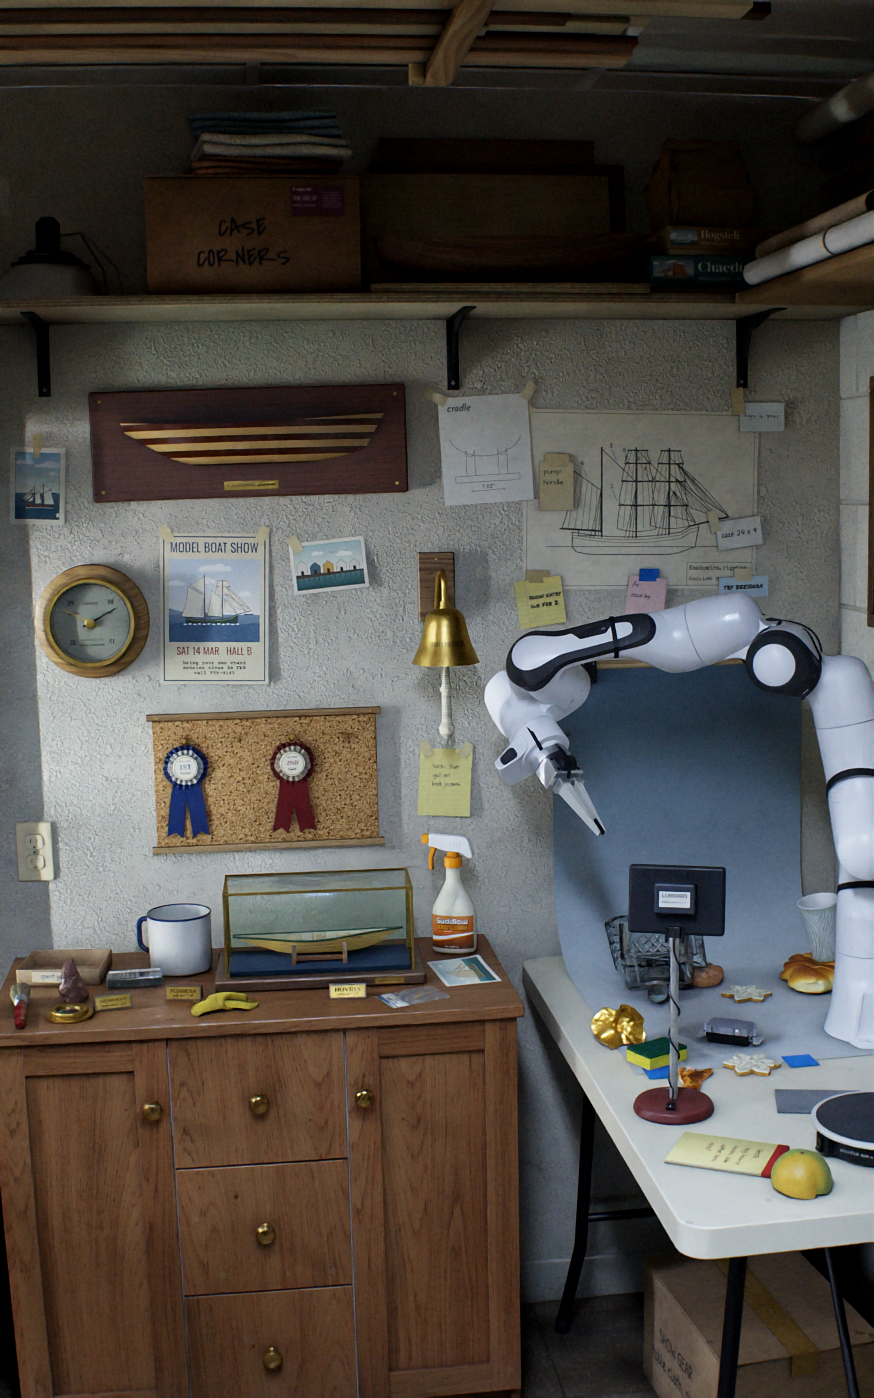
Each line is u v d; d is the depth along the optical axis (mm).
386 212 2879
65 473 2894
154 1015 2643
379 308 2741
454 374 2970
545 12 1900
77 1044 2585
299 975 2784
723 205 2817
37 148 2811
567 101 2939
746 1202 2024
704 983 2892
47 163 2817
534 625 3055
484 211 2905
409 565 3008
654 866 2318
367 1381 2737
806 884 3209
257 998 2729
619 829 3105
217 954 2990
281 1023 2618
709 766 3116
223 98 2848
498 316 2915
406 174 2885
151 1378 2687
